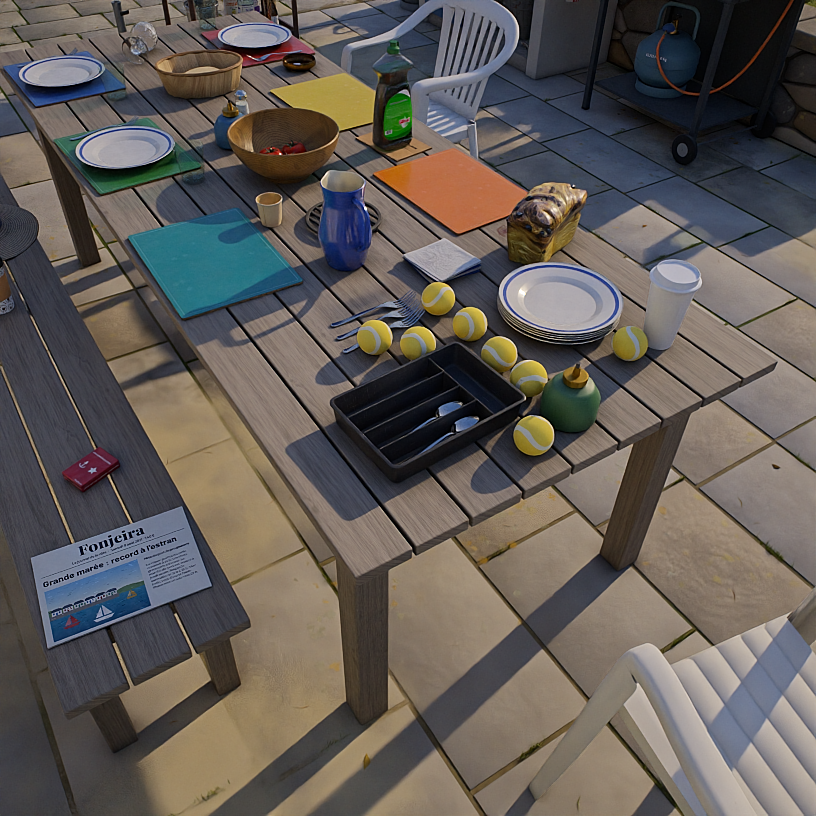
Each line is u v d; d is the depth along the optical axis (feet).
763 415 8.175
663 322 4.890
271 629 6.254
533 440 4.212
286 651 6.119
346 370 4.848
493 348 4.724
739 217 11.125
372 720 5.734
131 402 8.118
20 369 6.226
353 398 4.509
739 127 13.308
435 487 4.174
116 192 6.387
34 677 5.940
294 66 8.247
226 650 5.520
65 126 7.250
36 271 7.213
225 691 5.839
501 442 4.426
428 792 5.380
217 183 6.533
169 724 5.684
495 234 6.042
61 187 9.156
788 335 9.170
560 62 14.723
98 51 8.626
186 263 5.628
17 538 5.042
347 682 5.547
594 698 4.263
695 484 7.472
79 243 9.675
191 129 7.265
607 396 4.725
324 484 4.173
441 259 5.648
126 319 9.129
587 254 5.863
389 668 6.049
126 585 4.788
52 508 5.224
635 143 12.789
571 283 5.401
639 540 6.548
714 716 4.394
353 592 4.529
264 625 6.279
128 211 6.174
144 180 6.502
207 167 6.733
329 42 15.856
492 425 4.418
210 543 6.848
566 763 4.772
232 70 7.720
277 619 6.321
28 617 6.288
